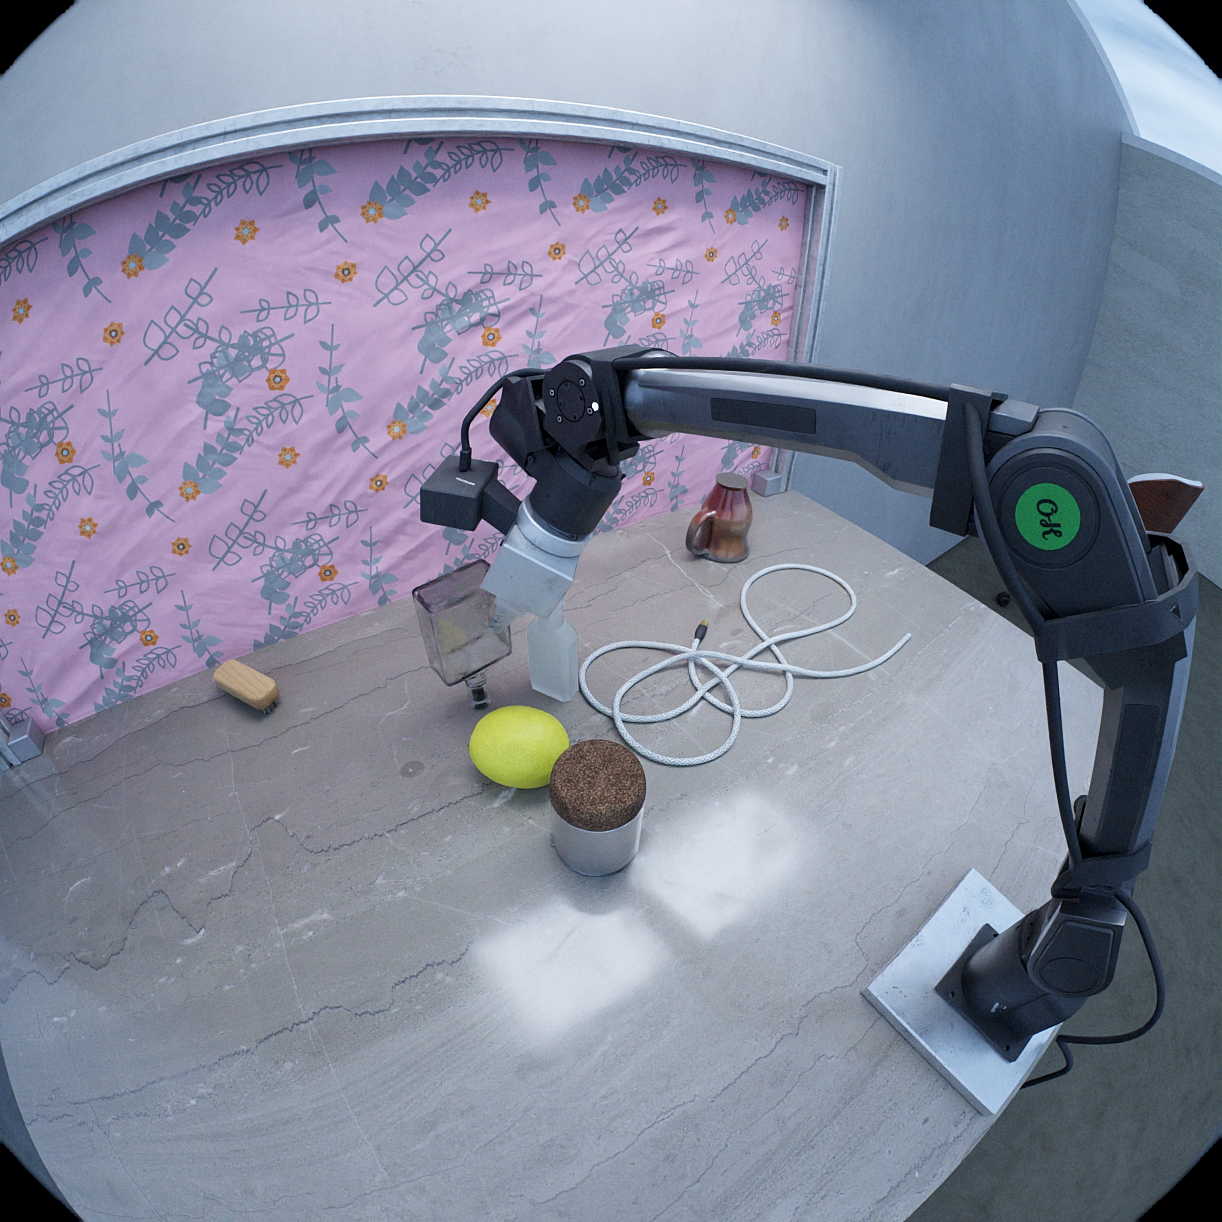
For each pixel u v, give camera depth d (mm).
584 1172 241
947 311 1322
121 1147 160
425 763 509
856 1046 304
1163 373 2297
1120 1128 478
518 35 444
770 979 354
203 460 471
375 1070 285
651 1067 303
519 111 414
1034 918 277
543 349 631
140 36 195
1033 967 234
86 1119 163
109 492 420
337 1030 304
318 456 548
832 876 422
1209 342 1889
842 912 394
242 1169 195
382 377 542
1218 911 842
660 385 295
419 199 451
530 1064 303
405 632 659
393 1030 312
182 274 362
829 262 742
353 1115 254
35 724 451
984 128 974
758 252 710
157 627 522
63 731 479
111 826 399
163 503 465
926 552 2211
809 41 616
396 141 400
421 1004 331
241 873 393
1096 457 142
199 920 350
